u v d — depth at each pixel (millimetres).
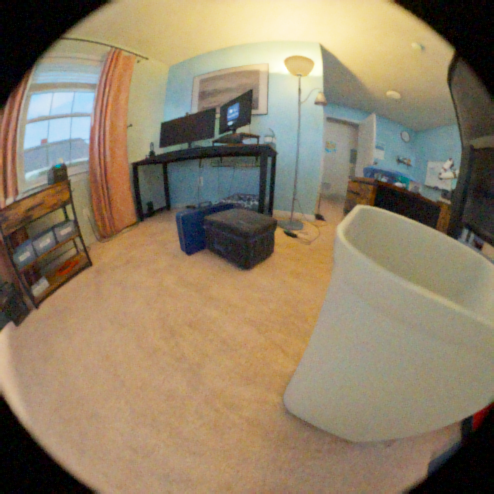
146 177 1748
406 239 229
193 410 292
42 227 579
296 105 1256
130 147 1340
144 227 1545
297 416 286
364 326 91
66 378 195
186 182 2026
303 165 1571
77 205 924
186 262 977
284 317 635
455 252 147
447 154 1106
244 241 839
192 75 1235
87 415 135
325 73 1342
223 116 1307
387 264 271
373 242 281
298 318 628
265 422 276
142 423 209
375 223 266
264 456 181
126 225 1520
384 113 1891
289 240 1324
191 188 2049
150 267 902
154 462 108
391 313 69
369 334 88
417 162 2145
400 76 617
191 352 471
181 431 225
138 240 1248
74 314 462
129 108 1056
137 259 973
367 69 858
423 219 490
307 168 1574
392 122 2035
